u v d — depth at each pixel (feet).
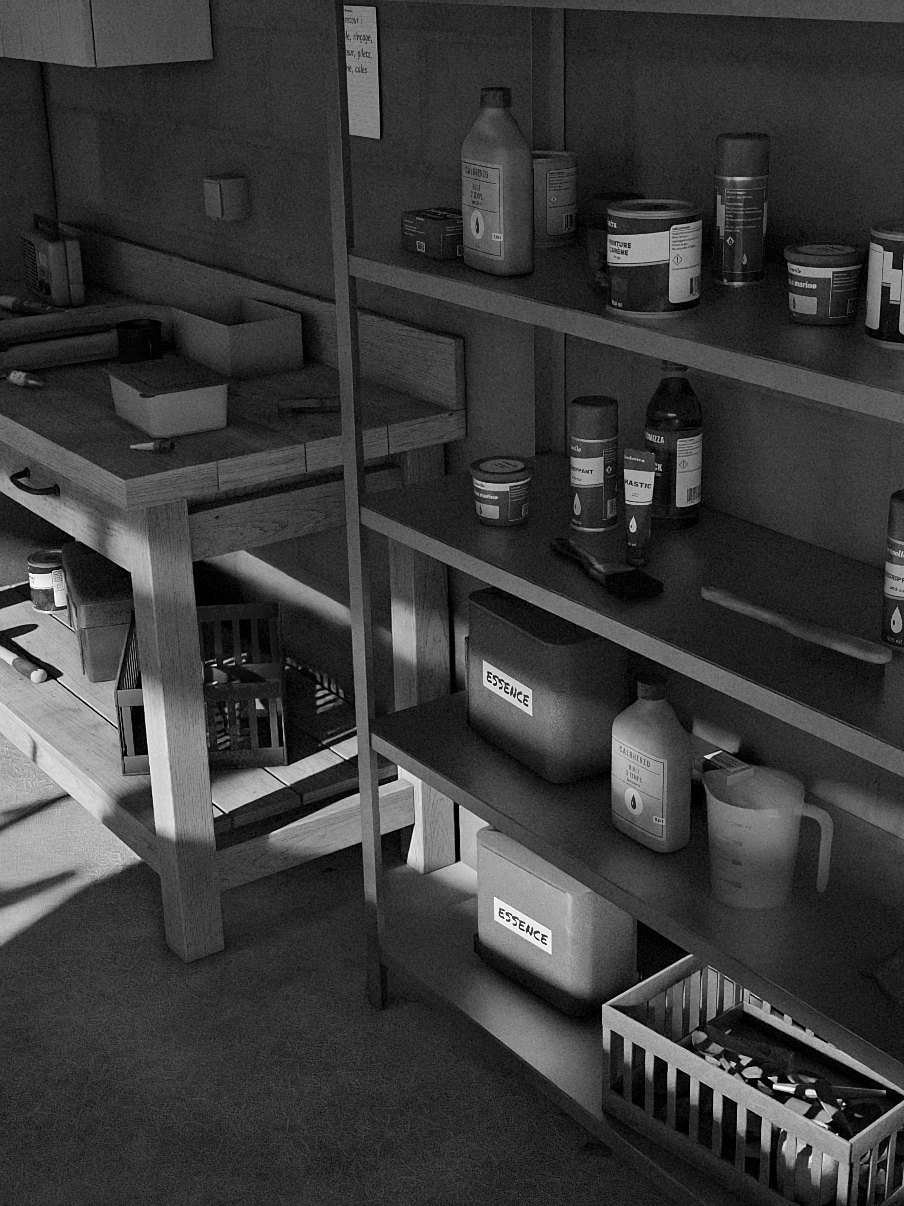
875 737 5.924
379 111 9.725
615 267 6.556
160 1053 9.095
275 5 10.364
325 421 9.513
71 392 10.249
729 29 7.434
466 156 7.382
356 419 8.368
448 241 7.709
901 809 7.648
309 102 10.300
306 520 9.562
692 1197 7.420
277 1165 8.258
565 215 7.951
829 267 6.267
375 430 9.376
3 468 10.496
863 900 7.197
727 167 6.916
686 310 6.565
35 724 11.304
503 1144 8.359
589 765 8.234
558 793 8.132
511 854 8.715
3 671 12.118
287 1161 8.283
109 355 10.887
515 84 8.693
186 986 9.660
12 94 13.214
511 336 9.196
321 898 10.490
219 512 9.234
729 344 6.125
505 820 7.957
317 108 10.243
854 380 5.637
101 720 11.337
